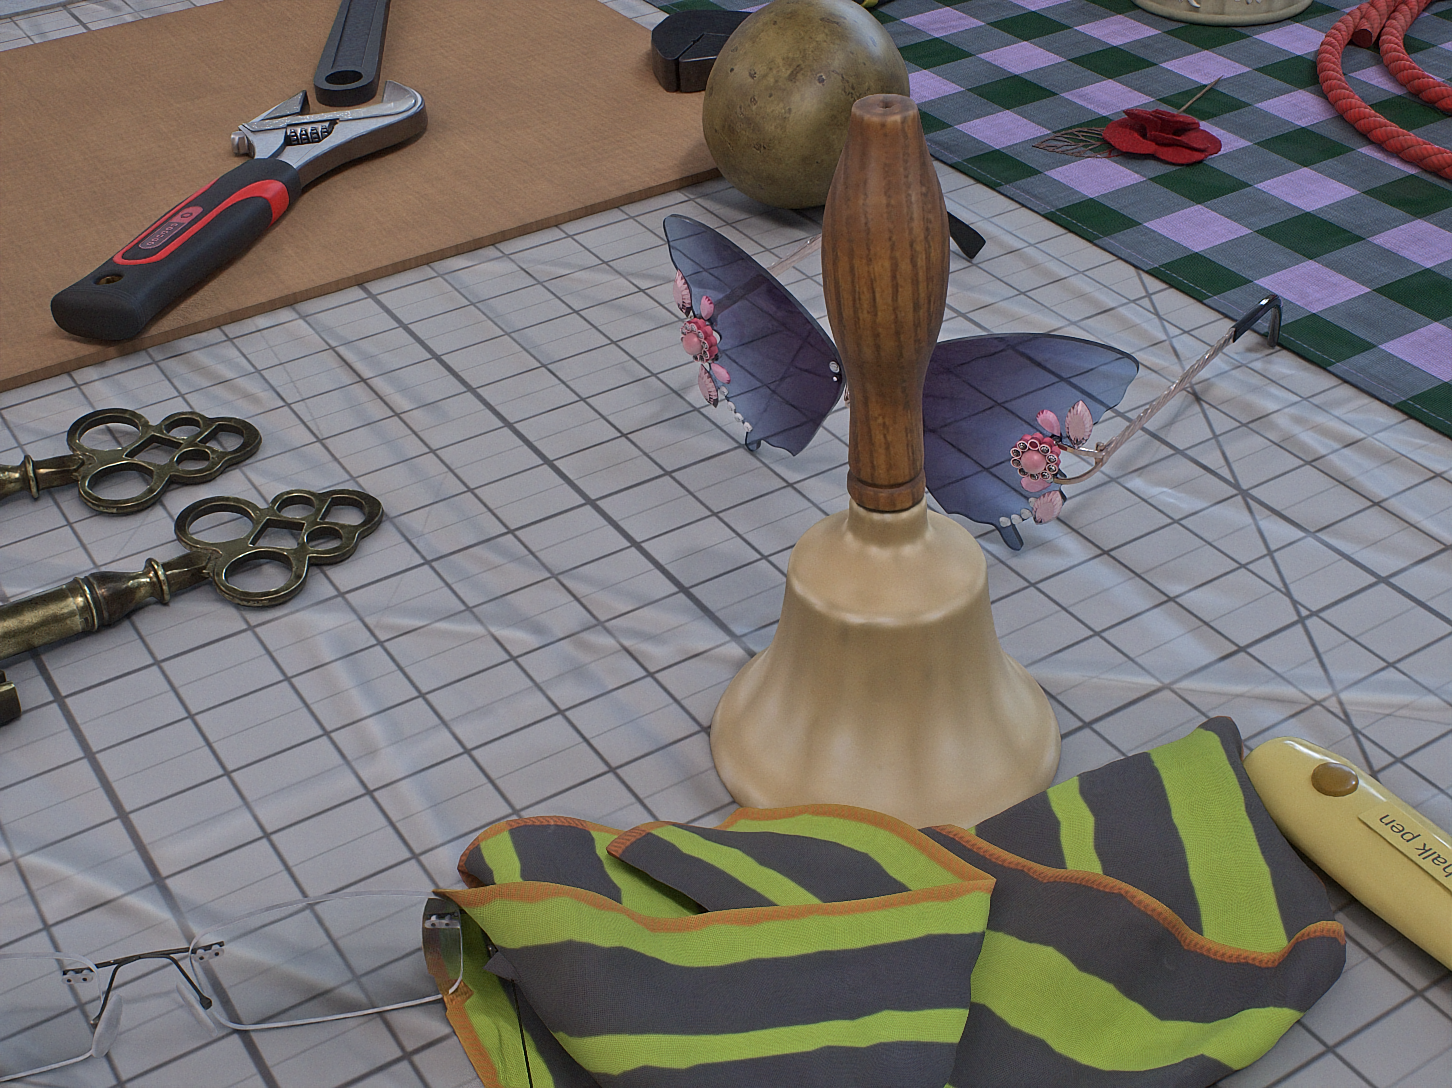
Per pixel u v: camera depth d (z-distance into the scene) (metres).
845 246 0.374
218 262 0.650
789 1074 0.353
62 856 0.434
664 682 0.478
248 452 0.567
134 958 0.377
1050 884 0.398
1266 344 0.605
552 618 0.501
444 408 0.589
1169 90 0.771
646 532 0.531
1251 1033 0.367
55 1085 0.381
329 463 0.566
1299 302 0.623
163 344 0.629
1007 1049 0.375
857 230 0.371
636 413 0.583
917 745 0.423
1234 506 0.532
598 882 0.396
